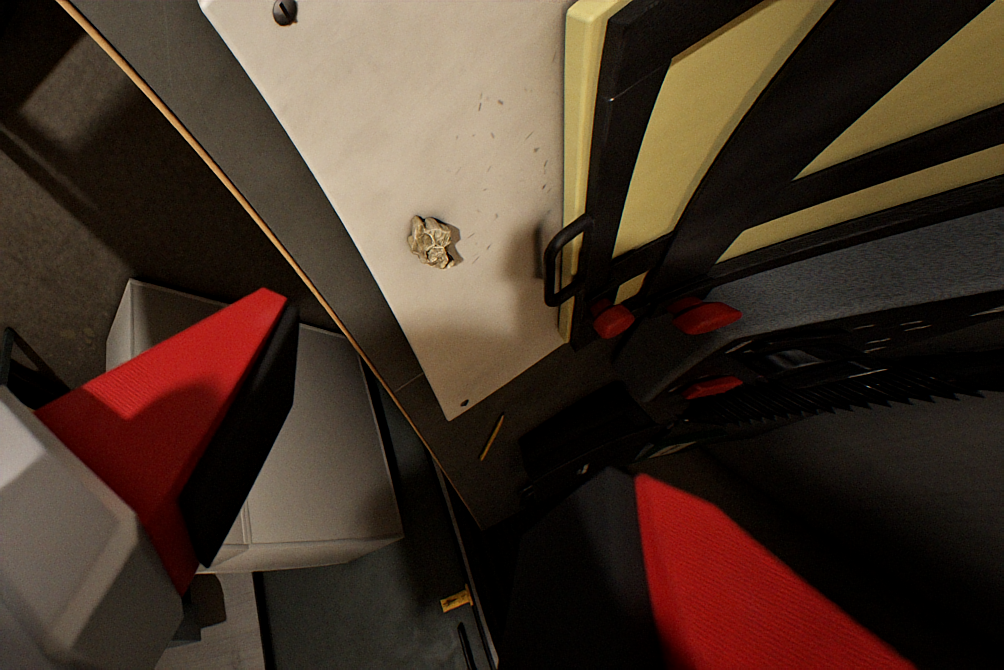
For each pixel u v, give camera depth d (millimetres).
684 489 904
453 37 148
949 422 565
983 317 285
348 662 1493
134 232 1395
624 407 463
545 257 210
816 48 139
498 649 1029
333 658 1546
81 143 1165
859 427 634
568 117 164
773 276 292
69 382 1929
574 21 133
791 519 823
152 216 1359
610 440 462
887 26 138
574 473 553
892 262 274
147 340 1393
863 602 771
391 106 171
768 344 291
